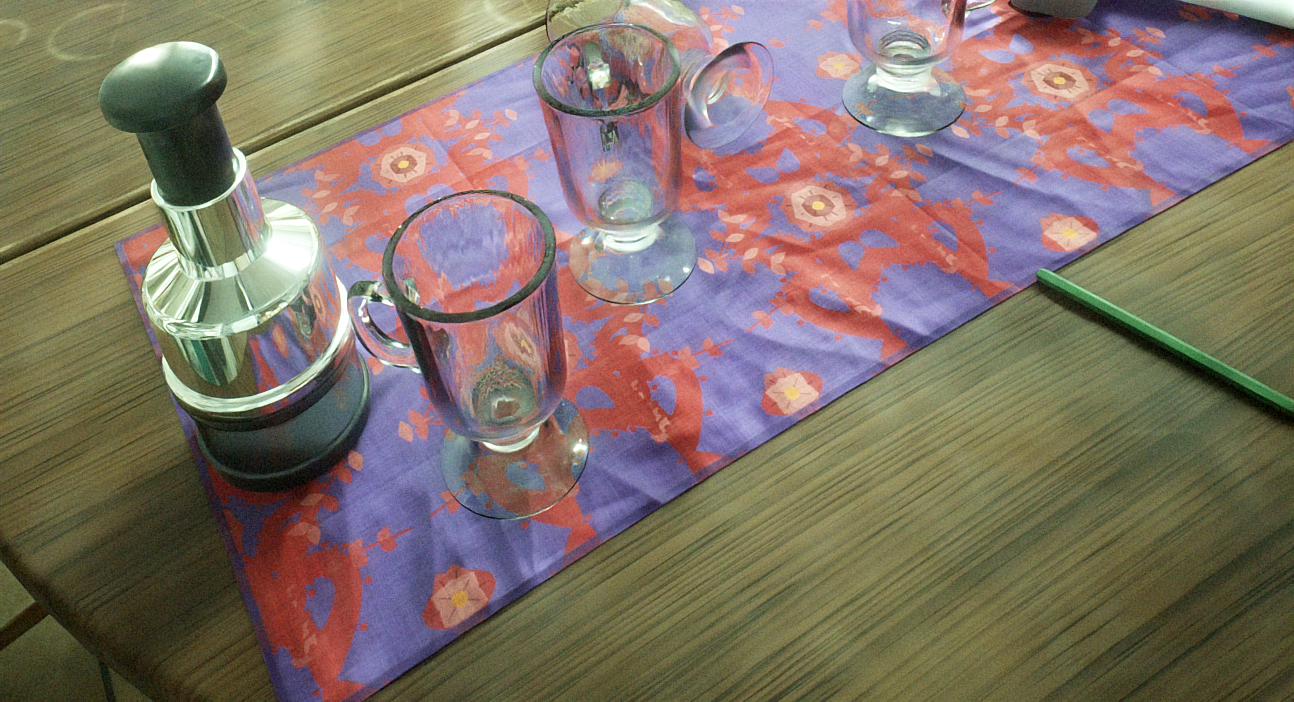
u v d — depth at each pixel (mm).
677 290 697
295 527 613
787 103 810
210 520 624
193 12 990
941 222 714
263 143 851
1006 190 728
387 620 571
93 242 793
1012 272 681
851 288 684
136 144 866
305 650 566
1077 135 757
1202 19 828
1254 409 606
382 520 609
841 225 721
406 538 600
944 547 567
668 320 681
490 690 543
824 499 590
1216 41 810
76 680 1378
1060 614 541
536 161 796
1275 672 519
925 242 704
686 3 913
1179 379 621
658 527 589
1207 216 699
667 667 540
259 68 918
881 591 555
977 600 548
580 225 746
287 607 583
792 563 568
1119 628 535
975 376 633
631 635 552
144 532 625
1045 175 734
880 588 556
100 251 785
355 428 641
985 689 521
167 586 601
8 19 1015
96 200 825
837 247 708
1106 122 763
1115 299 661
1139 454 593
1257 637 529
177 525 625
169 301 576
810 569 565
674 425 629
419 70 891
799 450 611
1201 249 681
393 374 676
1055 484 585
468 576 581
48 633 1423
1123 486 581
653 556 578
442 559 590
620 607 562
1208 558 554
